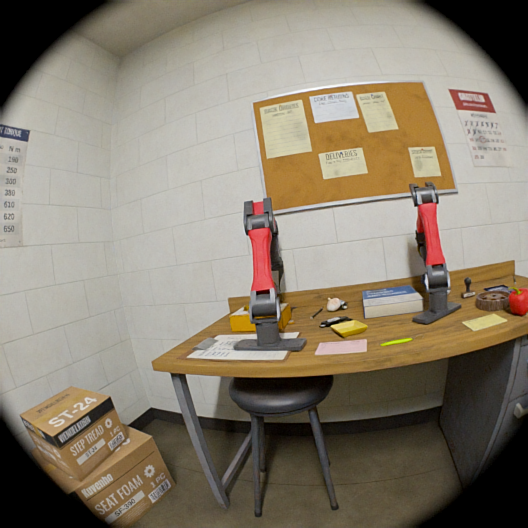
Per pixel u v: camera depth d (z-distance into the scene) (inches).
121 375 55.68
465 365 32.68
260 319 30.16
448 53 35.64
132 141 57.34
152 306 58.68
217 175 52.02
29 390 30.28
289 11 44.22
